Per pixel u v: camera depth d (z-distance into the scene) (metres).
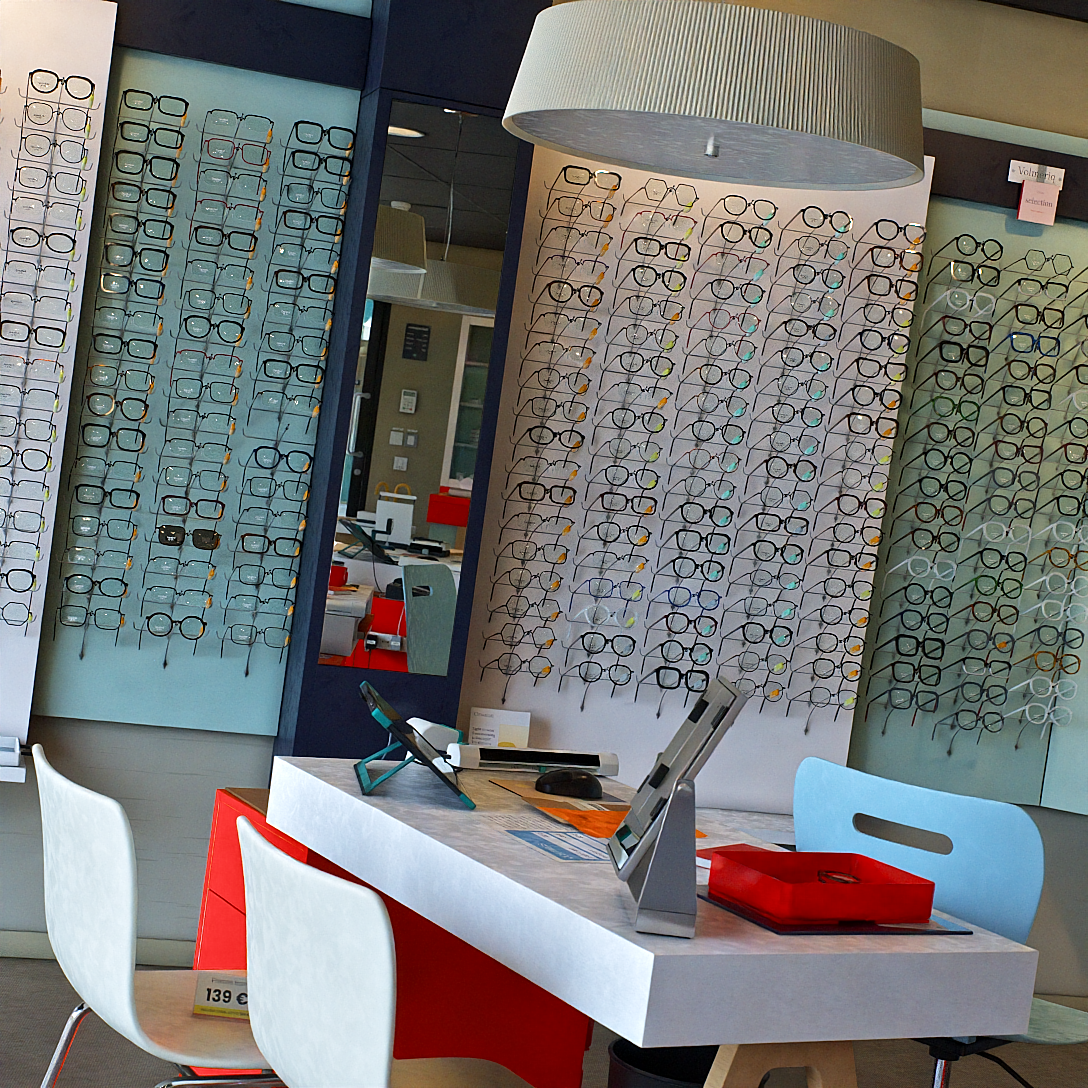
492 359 4.524
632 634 4.835
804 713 4.972
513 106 2.847
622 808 3.158
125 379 4.387
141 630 4.530
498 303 4.516
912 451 5.051
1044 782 5.227
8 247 4.377
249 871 2.541
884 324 4.942
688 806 2.380
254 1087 2.703
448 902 2.714
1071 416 5.161
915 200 4.936
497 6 4.467
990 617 4.992
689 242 4.790
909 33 5.002
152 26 4.443
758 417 4.874
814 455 4.922
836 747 5.003
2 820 4.574
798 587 4.940
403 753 4.546
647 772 4.875
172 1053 2.625
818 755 4.992
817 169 3.019
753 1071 2.498
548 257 4.570
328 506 4.452
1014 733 5.194
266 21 4.508
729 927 2.481
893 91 2.755
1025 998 2.586
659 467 4.817
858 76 2.708
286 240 4.590
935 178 4.972
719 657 4.900
